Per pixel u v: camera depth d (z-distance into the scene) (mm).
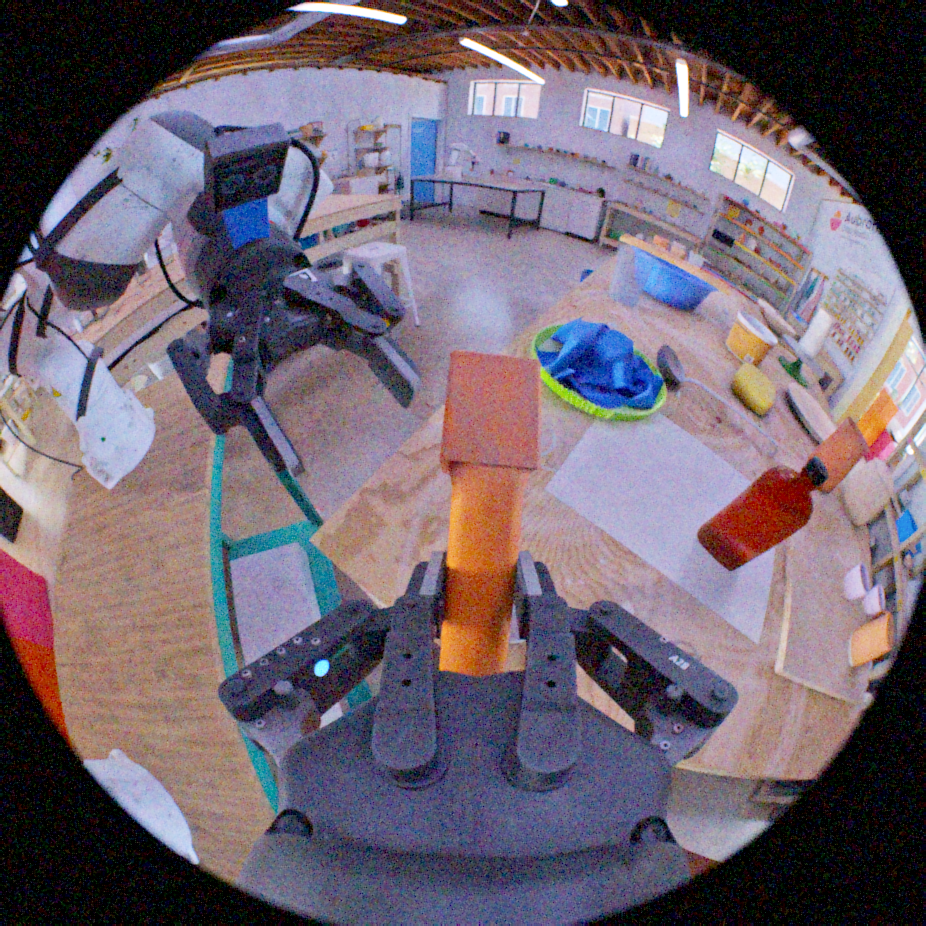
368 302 180
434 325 2272
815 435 528
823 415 588
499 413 140
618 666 84
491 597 123
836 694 149
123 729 137
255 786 163
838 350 1526
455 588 124
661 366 553
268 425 124
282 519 1309
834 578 290
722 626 293
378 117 3026
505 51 1933
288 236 153
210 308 137
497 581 124
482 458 135
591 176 3815
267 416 125
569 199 3997
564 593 331
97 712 128
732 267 3405
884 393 1438
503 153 4244
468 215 4900
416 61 2542
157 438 410
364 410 1720
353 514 375
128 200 78
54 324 150
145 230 112
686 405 544
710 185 2655
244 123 1764
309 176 149
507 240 3891
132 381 1196
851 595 240
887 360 830
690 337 741
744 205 2292
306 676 69
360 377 1883
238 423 134
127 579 265
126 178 64
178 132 67
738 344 705
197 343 131
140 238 114
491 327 2299
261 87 1445
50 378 176
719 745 193
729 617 299
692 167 2621
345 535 358
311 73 1707
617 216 4133
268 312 145
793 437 538
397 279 2380
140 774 99
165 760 139
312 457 1517
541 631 84
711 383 609
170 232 2086
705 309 938
